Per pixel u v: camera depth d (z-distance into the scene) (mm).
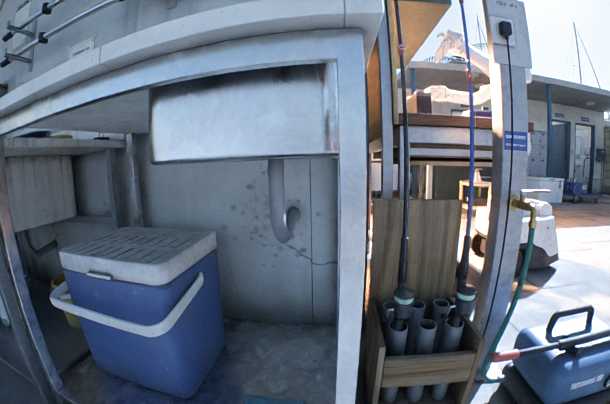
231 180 884
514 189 642
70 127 576
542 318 953
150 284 479
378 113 1186
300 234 882
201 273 628
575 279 1222
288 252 898
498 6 554
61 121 491
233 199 894
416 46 1196
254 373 657
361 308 293
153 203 943
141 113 571
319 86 309
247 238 910
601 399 401
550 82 4016
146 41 245
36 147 539
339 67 254
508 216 656
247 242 912
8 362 512
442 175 4231
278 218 614
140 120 653
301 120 317
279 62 263
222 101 326
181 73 277
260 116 323
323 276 896
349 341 302
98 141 771
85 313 457
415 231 763
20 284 420
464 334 633
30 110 321
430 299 790
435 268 772
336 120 323
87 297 524
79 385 505
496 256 679
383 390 665
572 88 3959
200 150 340
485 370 629
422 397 660
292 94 313
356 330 298
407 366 579
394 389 650
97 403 467
